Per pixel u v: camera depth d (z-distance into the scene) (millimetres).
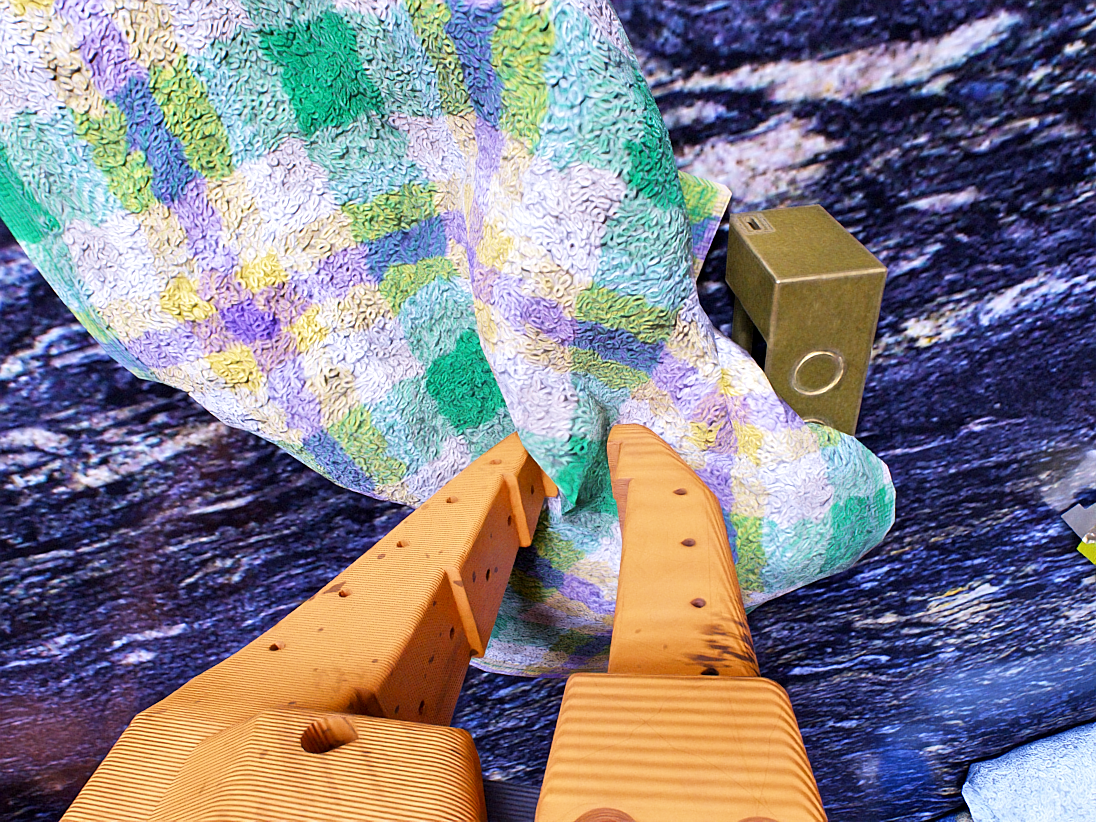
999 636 215
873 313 119
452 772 58
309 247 121
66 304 125
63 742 199
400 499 142
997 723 242
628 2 114
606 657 179
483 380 139
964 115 129
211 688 80
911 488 178
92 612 173
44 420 144
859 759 245
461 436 140
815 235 125
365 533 169
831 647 210
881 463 132
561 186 94
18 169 112
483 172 103
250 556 169
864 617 204
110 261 117
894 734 239
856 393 127
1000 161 135
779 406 116
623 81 93
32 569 164
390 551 100
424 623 90
